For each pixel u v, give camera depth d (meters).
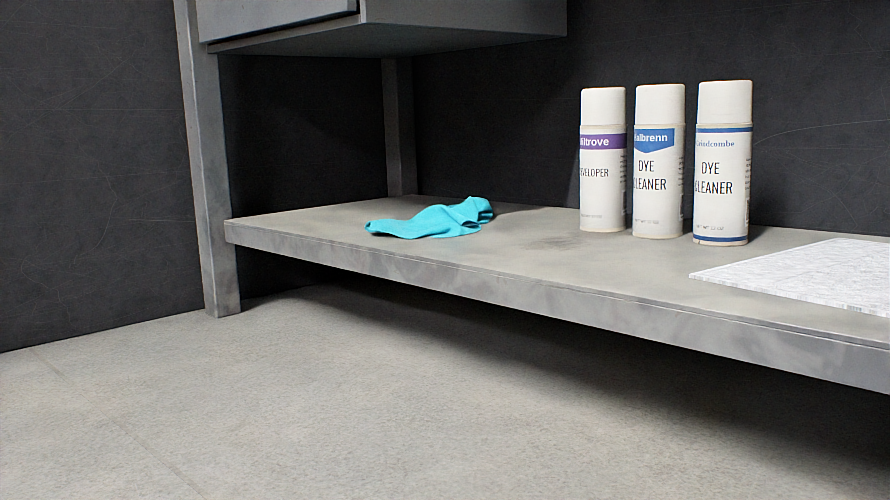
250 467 0.747
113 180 1.243
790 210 1.047
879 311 0.585
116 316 1.273
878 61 0.933
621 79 1.219
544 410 0.862
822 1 0.971
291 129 1.469
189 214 1.343
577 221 1.128
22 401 0.949
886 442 0.748
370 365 1.039
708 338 0.627
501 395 0.912
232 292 1.324
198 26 1.202
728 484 0.678
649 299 0.665
